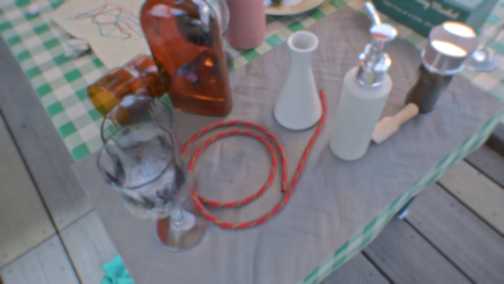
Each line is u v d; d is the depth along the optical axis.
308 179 0.450
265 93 0.534
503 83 0.520
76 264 1.151
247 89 0.540
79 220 1.234
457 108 0.498
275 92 0.534
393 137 0.478
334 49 0.578
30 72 0.589
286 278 0.385
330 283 1.076
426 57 0.430
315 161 0.464
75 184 1.317
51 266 1.154
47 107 0.546
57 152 1.401
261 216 0.426
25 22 0.663
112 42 0.619
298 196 0.437
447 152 0.460
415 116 0.495
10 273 1.151
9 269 1.158
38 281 1.131
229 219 0.426
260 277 0.387
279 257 0.398
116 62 0.591
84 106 0.542
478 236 1.131
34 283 1.128
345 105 0.382
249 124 0.495
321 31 0.603
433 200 1.204
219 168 0.466
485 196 1.201
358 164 0.458
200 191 0.449
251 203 0.436
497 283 1.055
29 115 1.515
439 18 0.541
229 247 0.407
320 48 0.581
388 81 0.366
